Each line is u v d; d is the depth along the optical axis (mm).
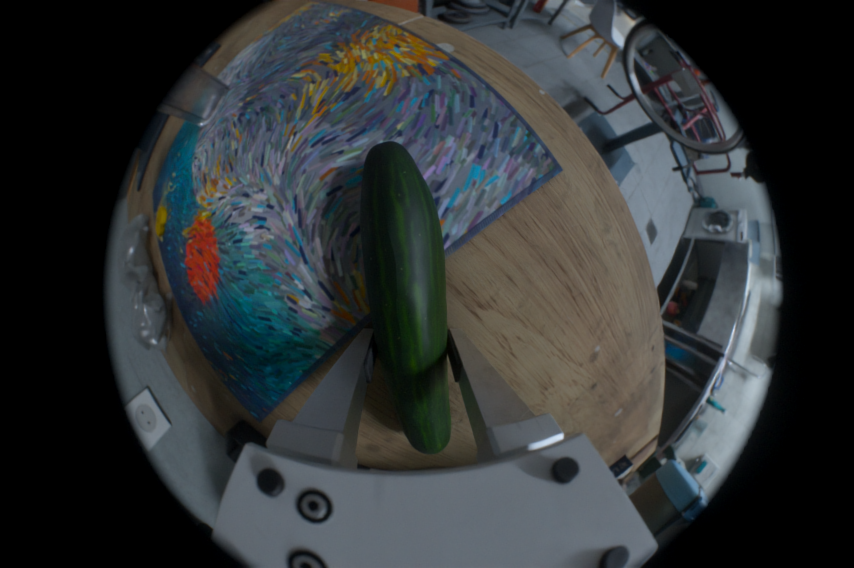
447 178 101
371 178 71
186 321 101
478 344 127
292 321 112
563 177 106
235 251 96
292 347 116
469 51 78
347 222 102
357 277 109
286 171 90
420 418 94
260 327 111
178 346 107
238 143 75
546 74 731
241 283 102
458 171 100
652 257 1091
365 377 82
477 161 99
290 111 77
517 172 102
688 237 967
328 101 80
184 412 100
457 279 116
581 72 702
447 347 112
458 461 158
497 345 128
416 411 92
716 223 694
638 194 964
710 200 765
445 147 96
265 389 123
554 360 136
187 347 109
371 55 72
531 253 116
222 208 87
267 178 89
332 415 51
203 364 116
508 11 424
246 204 90
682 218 1037
